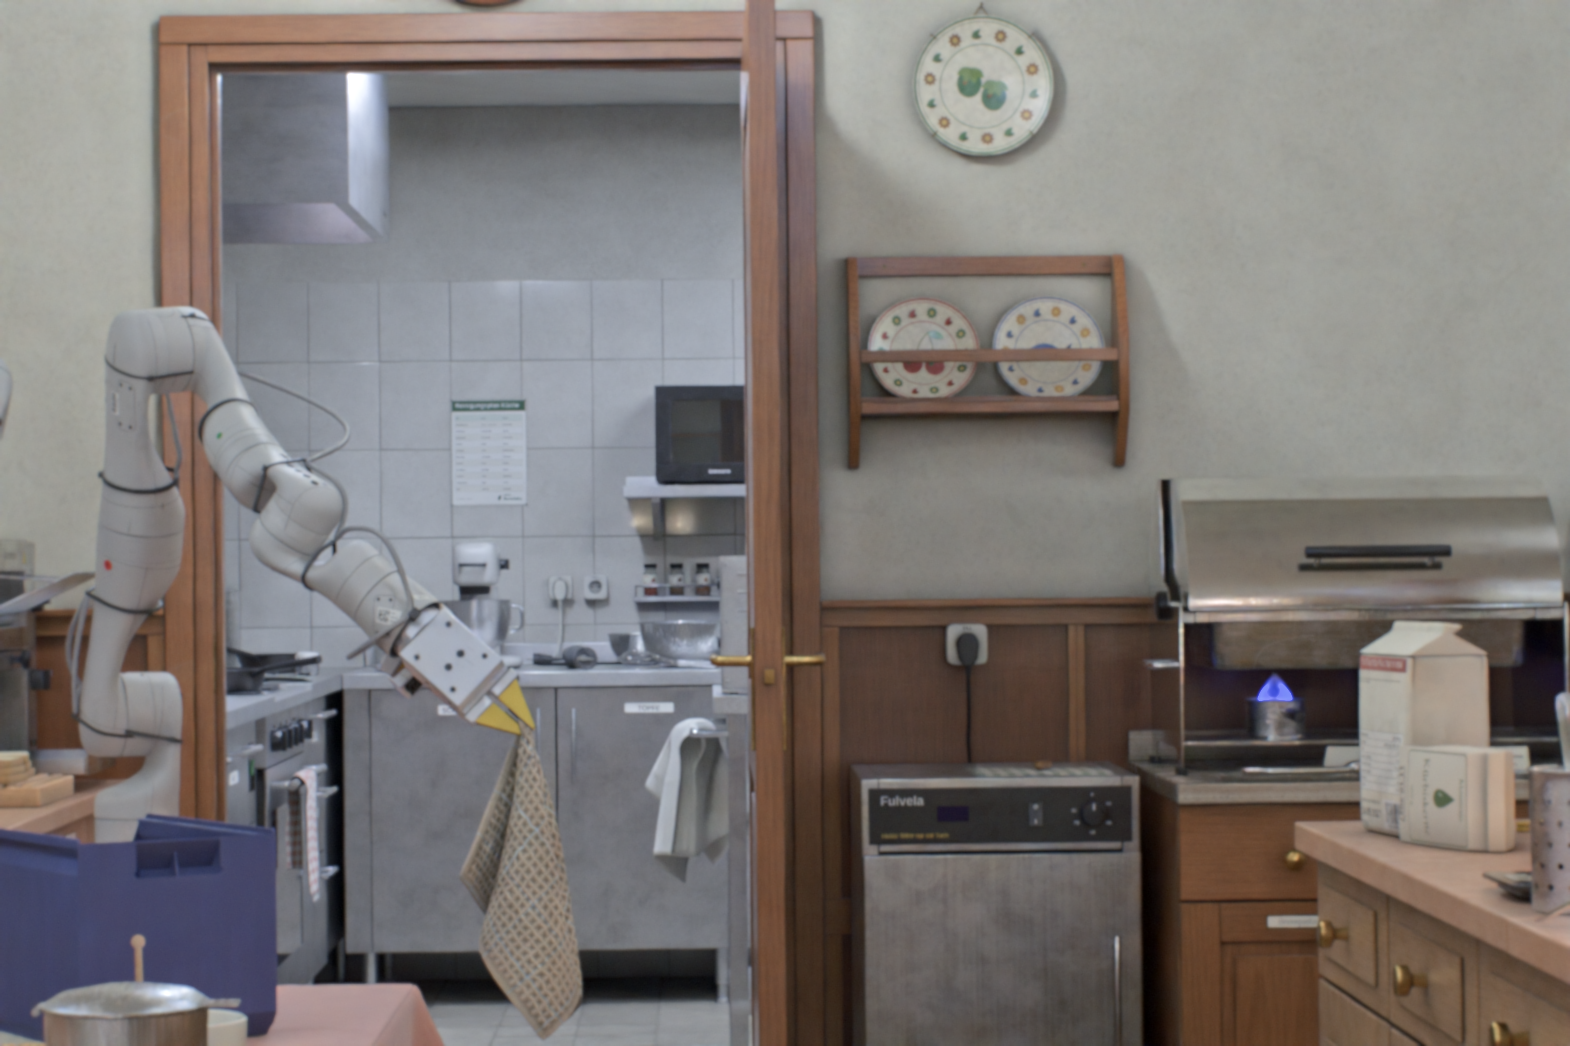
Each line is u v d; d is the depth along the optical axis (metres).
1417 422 6.379
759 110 5.378
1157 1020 5.969
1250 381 6.374
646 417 10.703
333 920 10.140
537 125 10.703
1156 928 5.969
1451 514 5.926
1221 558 5.877
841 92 6.364
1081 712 6.343
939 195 6.366
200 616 6.313
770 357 5.375
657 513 10.429
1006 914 5.850
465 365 10.695
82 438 6.335
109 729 4.075
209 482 6.315
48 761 5.897
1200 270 6.374
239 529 10.679
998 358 6.258
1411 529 5.906
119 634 4.049
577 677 9.985
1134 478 6.369
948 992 5.848
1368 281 6.379
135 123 6.341
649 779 8.538
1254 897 5.682
